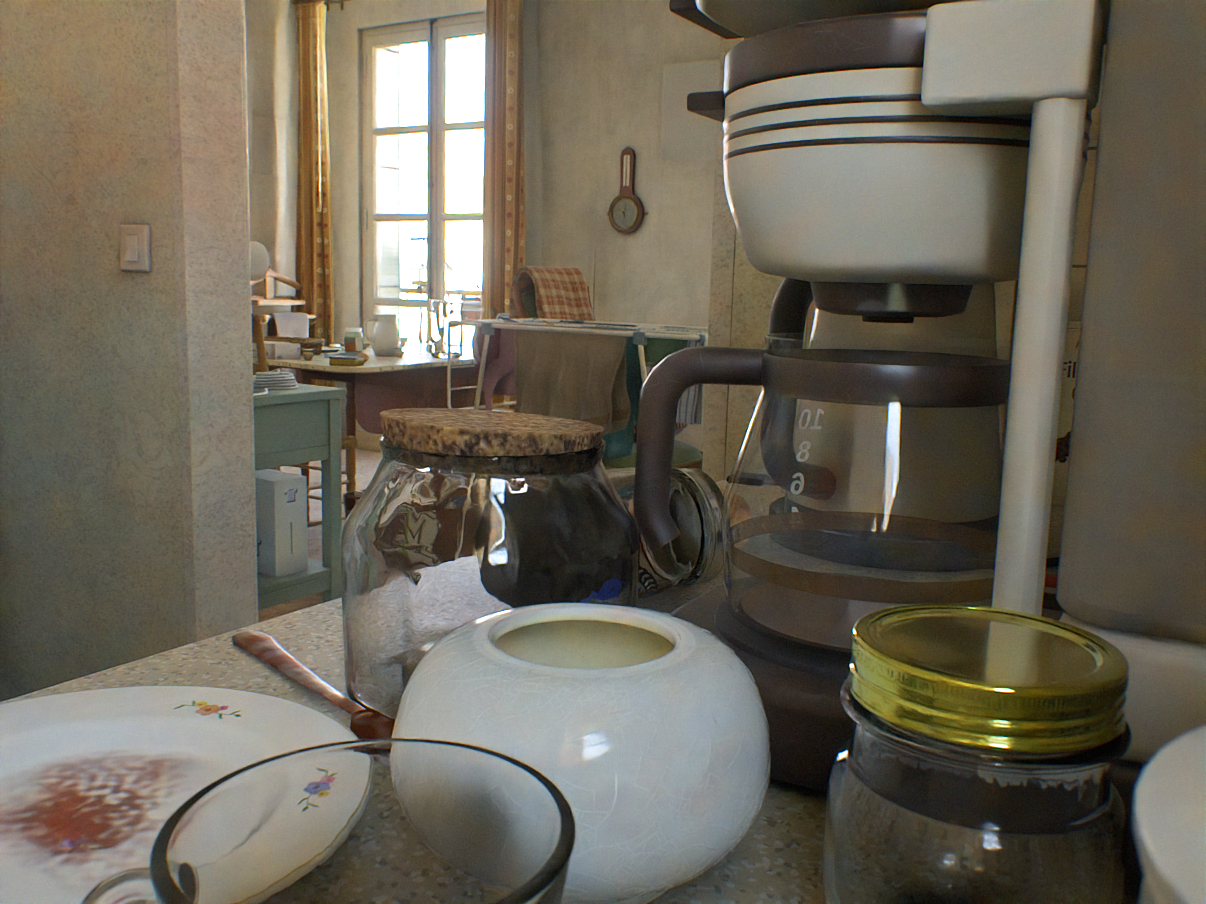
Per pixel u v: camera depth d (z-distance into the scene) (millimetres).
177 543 1853
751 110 414
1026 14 335
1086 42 328
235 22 1784
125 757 414
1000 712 264
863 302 429
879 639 300
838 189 391
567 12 5527
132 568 1934
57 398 2004
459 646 339
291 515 2212
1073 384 963
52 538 2068
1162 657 335
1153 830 119
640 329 3471
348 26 6364
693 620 483
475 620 366
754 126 413
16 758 403
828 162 390
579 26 5498
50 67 1897
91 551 2000
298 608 3516
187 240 1753
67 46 1862
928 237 389
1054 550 809
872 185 385
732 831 316
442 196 6159
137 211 1808
